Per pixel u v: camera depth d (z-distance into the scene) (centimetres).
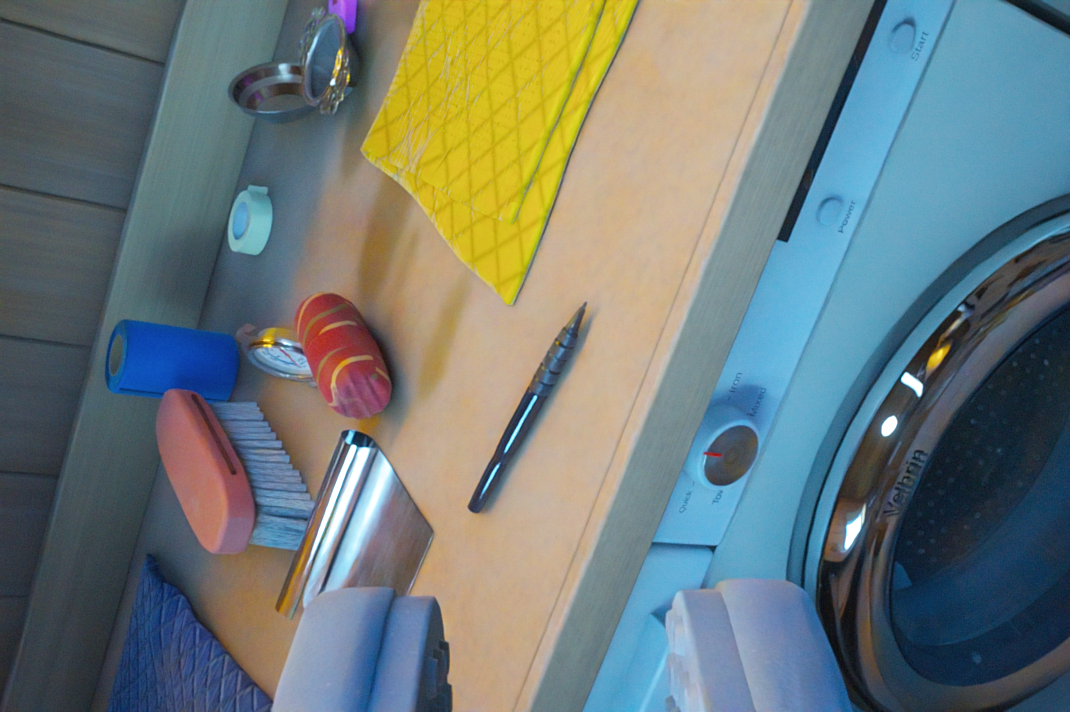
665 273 57.5
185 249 110.1
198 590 103.9
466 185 72.7
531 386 63.4
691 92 57.8
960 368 73.5
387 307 81.5
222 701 92.6
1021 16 69.9
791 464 76.0
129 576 120.8
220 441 87.9
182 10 102.0
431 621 8.8
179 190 107.6
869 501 75.1
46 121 101.7
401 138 80.9
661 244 58.1
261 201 101.6
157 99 104.6
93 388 111.1
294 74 97.6
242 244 101.3
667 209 58.1
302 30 102.2
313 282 92.6
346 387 74.6
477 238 71.7
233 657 95.3
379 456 79.1
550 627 61.1
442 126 75.9
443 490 71.9
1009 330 74.1
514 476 65.8
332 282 89.6
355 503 81.0
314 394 89.5
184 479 89.0
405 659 8.2
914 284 74.9
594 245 62.7
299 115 92.6
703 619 8.6
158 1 102.3
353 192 88.8
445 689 9.5
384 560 76.5
